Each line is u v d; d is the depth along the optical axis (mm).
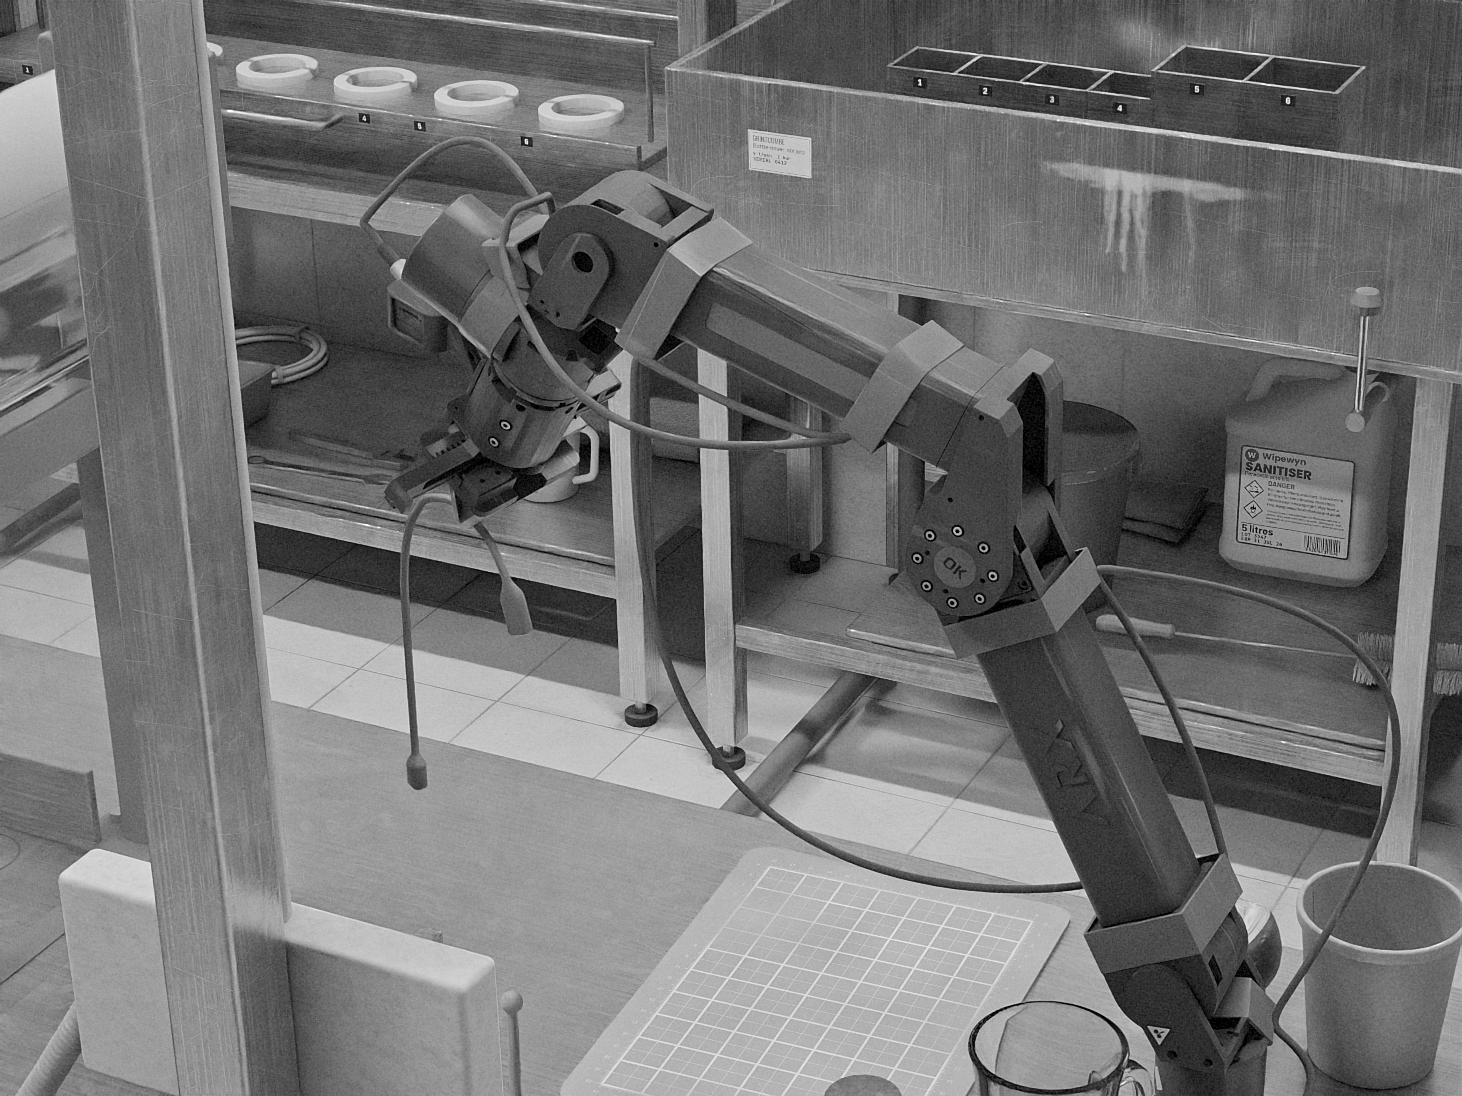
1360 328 3011
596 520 3830
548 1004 1838
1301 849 3491
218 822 1276
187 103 1165
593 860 1985
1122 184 3106
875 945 1883
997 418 1523
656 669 3767
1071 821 1622
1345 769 3291
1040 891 1667
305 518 3903
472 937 1906
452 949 1334
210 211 1192
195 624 1235
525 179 1690
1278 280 3069
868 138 3219
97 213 1169
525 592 4125
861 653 3525
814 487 4106
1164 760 3680
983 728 3761
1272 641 3498
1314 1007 1744
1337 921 1682
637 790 2065
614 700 3846
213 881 1290
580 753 3726
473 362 1721
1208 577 3650
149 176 1153
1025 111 3132
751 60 3464
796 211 3296
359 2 4149
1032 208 3164
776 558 4204
